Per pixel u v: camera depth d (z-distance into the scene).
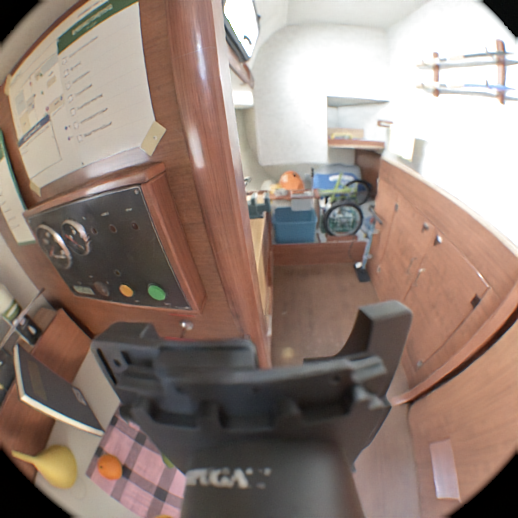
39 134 0.164
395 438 0.679
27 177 0.205
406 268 1.119
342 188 2.285
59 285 0.380
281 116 1.220
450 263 0.706
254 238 0.860
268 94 1.138
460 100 0.474
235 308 0.312
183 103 0.153
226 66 0.157
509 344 0.289
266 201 0.955
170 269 0.237
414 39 0.565
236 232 0.231
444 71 0.489
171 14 0.099
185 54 0.125
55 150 0.181
